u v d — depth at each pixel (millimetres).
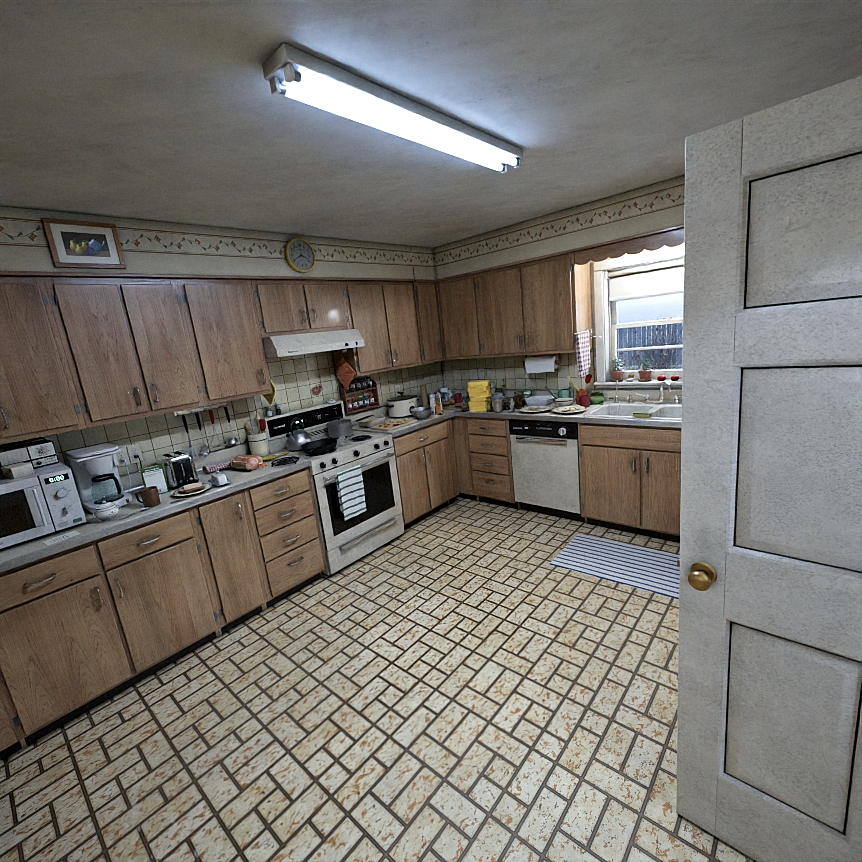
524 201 2916
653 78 1541
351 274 3459
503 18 1152
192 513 2426
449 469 4084
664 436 2908
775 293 968
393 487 3519
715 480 1132
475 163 2142
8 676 1890
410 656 2303
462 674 2142
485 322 3964
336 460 3046
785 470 1028
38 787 1808
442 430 3972
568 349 3525
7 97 1237
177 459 2600
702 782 1353
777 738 1178
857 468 940
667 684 1951
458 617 2571
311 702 2079
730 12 1234
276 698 2128
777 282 959
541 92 1548
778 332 976
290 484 2851
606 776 1593
